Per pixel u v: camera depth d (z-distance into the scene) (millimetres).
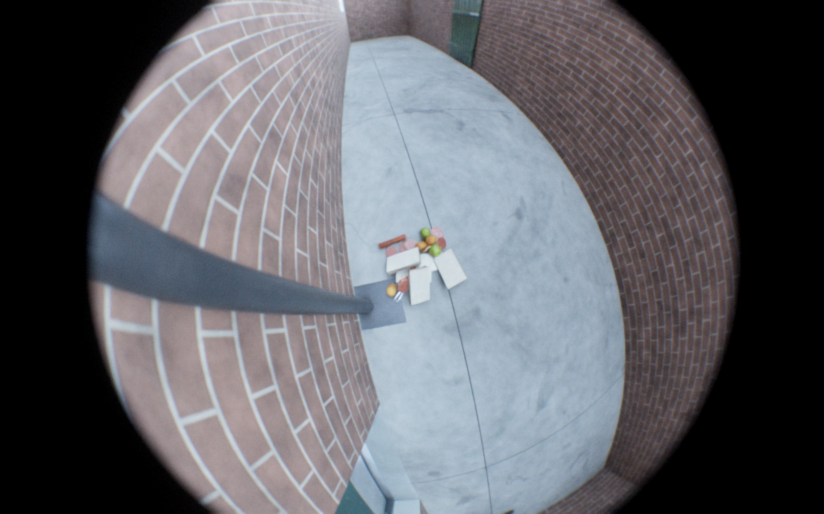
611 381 693
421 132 1302
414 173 1169
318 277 585
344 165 1205
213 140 154
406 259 925
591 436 539
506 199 1116
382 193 1124
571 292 933
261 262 310
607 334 824
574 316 887
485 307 927
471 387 803
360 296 946
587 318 876
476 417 744
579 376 760
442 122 1349
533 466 548
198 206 148
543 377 790
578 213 1104
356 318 887
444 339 884
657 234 486
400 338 888
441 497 512
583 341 832
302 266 491
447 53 2170
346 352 635
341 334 646
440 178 1157
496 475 564
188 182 120
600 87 472
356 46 2747
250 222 286
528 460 581
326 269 670
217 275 123
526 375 804
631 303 760
